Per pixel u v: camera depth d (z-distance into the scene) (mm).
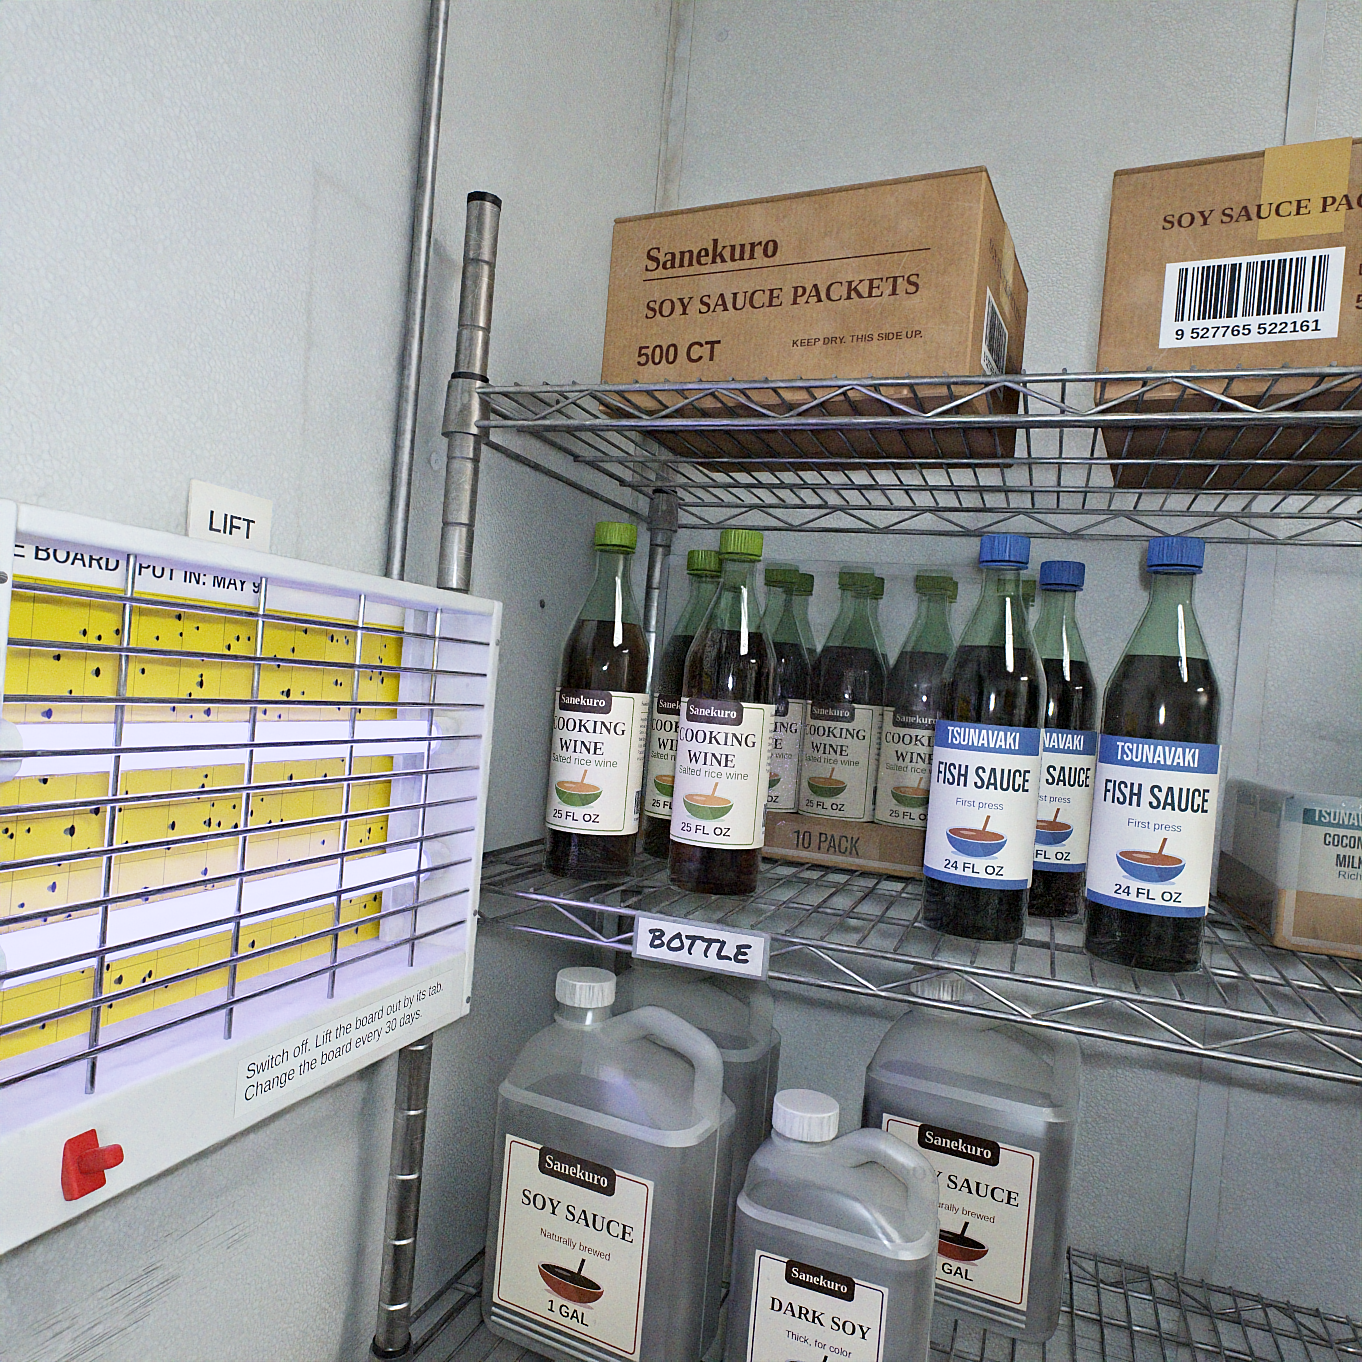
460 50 833
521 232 945
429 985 685
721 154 1222
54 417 528
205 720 575
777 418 703
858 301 749
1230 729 1028
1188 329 681
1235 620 1028
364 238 742
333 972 600
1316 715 1003
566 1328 795
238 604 591
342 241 720
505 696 988
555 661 1081
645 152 1190
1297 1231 1000
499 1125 835
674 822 796
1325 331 647
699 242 807
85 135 531
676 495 1179
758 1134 983
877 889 897
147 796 460
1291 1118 1004
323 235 702
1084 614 1076
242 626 595
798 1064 1170
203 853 582
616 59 1100
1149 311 692
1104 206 1077
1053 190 1094
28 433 515
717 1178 814
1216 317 674
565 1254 797
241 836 523
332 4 692
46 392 523
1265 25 1029
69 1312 581
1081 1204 1067
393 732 664
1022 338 906
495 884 915
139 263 568
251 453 656
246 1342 720
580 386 754
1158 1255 1041
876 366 741
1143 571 1058
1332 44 1009
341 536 744
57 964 424
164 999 564
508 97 906
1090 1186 1064
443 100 817
